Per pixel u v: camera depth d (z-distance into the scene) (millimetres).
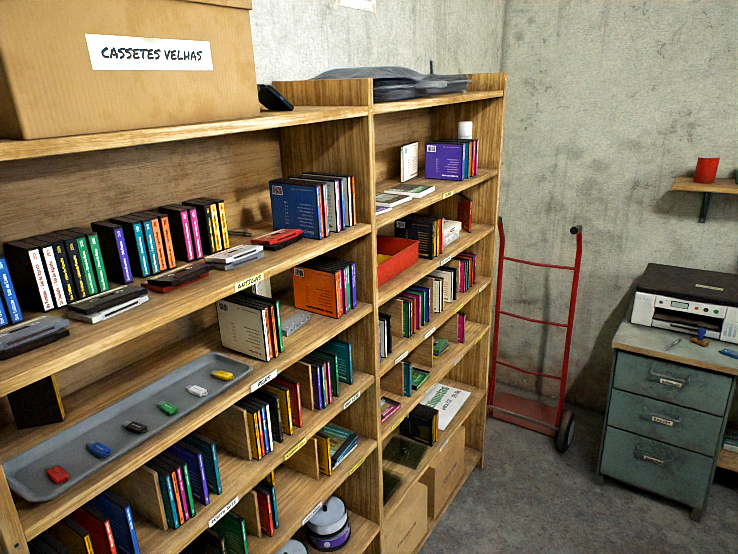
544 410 2903
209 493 1070
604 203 2540
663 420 2116
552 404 2964
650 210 2442
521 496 2334
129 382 1063
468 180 1801
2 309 802
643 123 2350
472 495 2346
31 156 642
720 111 2191
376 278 1371
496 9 2436
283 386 1201
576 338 2831
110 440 888
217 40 859
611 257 2601
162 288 909
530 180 2701
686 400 2043
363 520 1676
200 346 1196
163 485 957
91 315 813
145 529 993
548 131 2579
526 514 2240
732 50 2113
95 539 897
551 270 2789
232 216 1300
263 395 1184
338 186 1217
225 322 1153
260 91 1110
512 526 2184
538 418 2836
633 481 2270
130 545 912
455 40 2153
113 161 1025
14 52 615
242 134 1281
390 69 1332
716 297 2039
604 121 2432
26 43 624
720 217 2303
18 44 617
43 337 742
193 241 1066
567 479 2423
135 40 737
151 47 759
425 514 2002
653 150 2361
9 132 649
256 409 1121
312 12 1430
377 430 1529
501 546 2096
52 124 660
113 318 825
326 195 1185
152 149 1089
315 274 1298
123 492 1039
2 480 682
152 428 913
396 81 1353
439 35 2035
